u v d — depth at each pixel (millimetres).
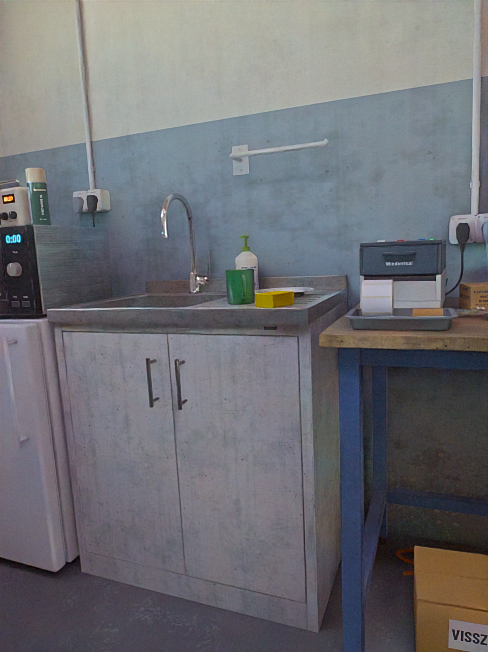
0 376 1449
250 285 1302
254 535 1291
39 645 1266
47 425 1461
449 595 1160
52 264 1513
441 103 1426
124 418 1394
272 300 1184
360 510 1028
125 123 1837
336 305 1442
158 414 1346
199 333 1256
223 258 1773
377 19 1454
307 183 1614
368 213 1555
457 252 1475
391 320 951
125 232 1915
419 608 1159
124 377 1370
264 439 1233
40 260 1467
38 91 1965
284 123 1610
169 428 1339
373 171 1529
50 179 2013
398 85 1462
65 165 1973
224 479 1298
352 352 980
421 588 1190
